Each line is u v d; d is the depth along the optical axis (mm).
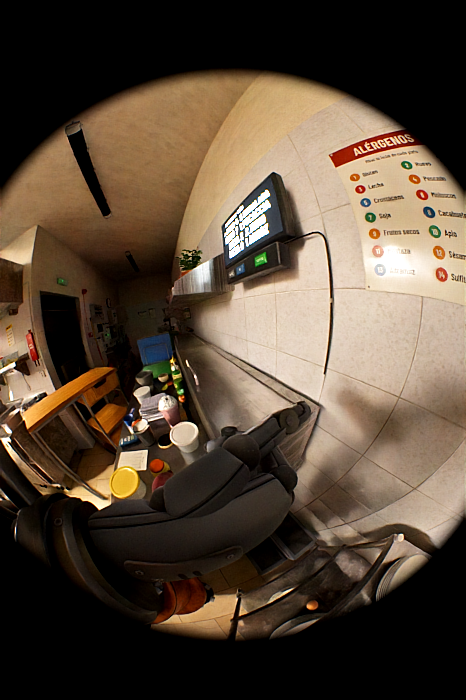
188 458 413
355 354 230
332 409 303
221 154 281
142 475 314
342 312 238
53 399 492
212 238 710
